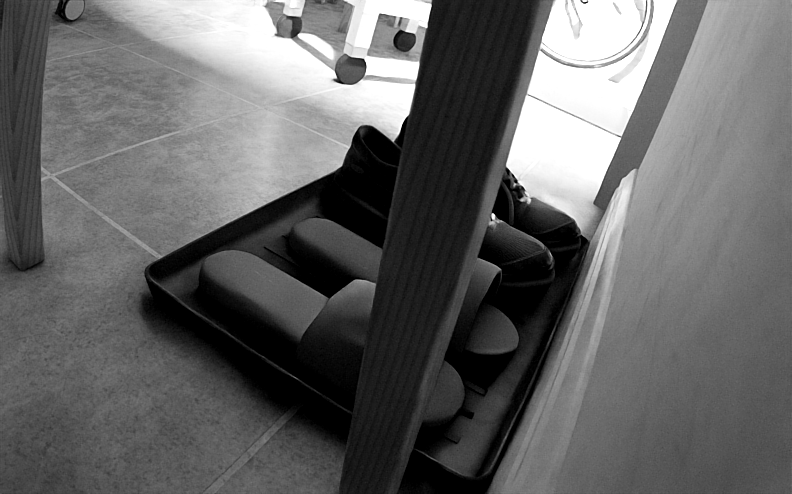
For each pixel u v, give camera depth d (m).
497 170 0.247
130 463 0.341
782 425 0.079
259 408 0.425
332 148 0.897
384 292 0.281
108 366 0.405
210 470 0.361
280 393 0.445
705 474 0.101
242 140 0.830
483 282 0.524
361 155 0.674
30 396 0.348
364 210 0.685
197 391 0.418
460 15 0.216
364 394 0.314
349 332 0.435
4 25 0.341
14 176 0.401
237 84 1.041
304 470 0.388
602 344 0.353
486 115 0.228
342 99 1.125
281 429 0.414
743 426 0.095
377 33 1.858
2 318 0.396
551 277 0.647
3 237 0.479
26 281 0.444
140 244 0.549
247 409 0.420
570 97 1.851
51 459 0.313
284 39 1.447
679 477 0.114
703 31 0.571
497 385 0.523
